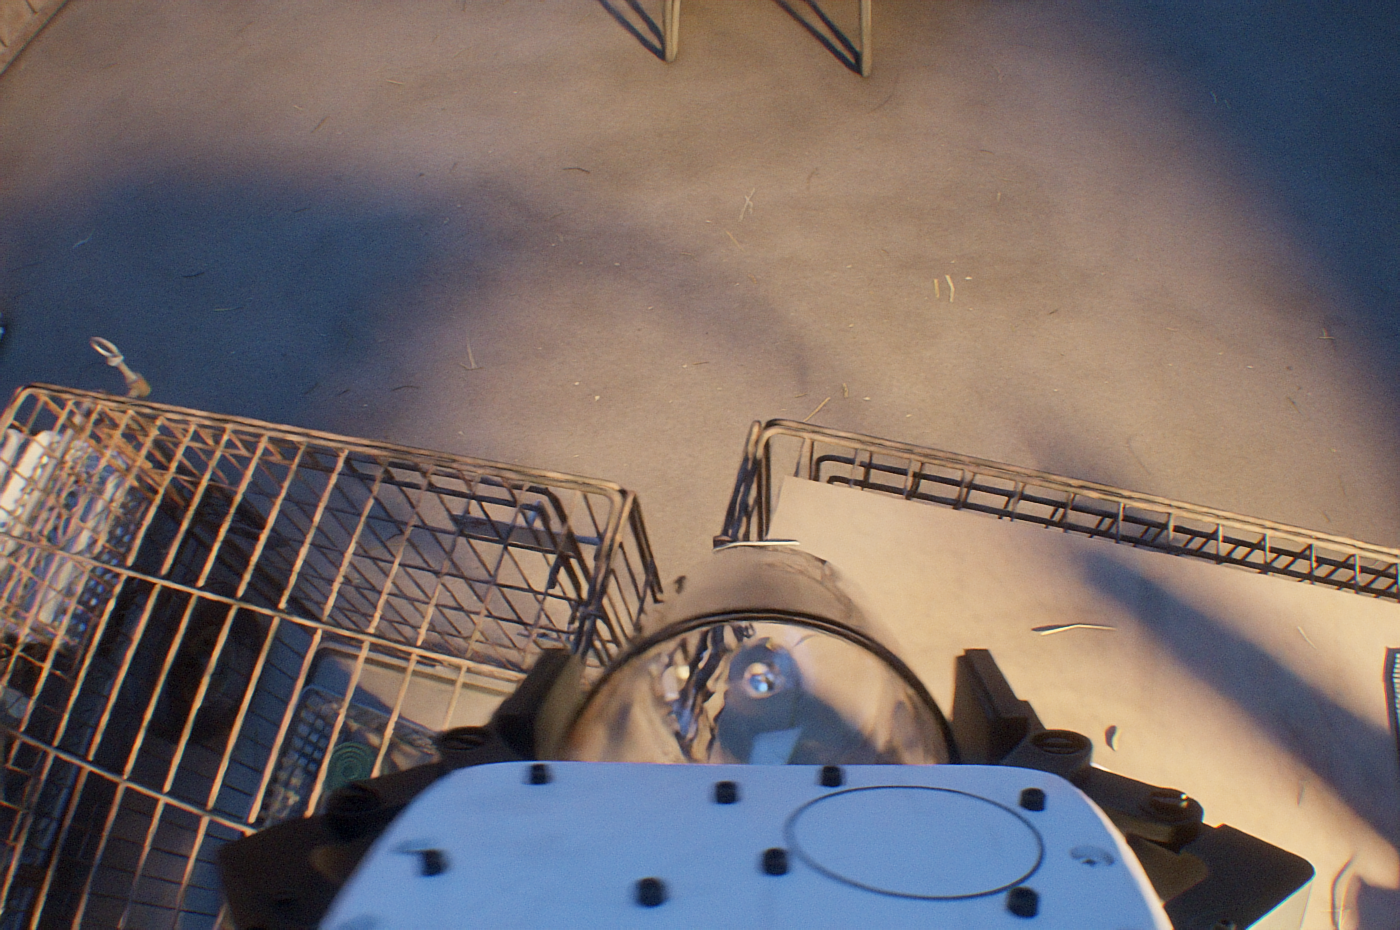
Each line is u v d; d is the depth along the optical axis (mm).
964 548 616
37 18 2503
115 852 1308
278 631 1477
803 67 2033
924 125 1919
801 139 1918
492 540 880
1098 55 2016
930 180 1840
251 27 2335
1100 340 1630
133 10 2491
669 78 2044
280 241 1900
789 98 1984
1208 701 552
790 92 1993
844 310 1696
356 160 2001
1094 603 590
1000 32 2068
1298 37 2047
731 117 1965
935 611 597
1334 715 537
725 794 120
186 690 1294
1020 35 2060
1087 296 1679
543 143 1969
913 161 1868
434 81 2113
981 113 1930
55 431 767
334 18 2302
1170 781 531
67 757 617
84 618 1064
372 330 1758
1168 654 569
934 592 603
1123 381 1586
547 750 177
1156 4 2115
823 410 1600
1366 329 1606
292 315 1796
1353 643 558
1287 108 1914
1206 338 1618
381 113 2074
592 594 657
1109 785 147
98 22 2490
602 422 1620
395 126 2045
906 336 1661
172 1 2479
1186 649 569
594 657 1180
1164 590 590
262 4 2390
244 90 2187
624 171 1906
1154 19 2083
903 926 90
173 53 2326
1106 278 1696
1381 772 515
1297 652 560
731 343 1679
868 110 1951
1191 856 127
